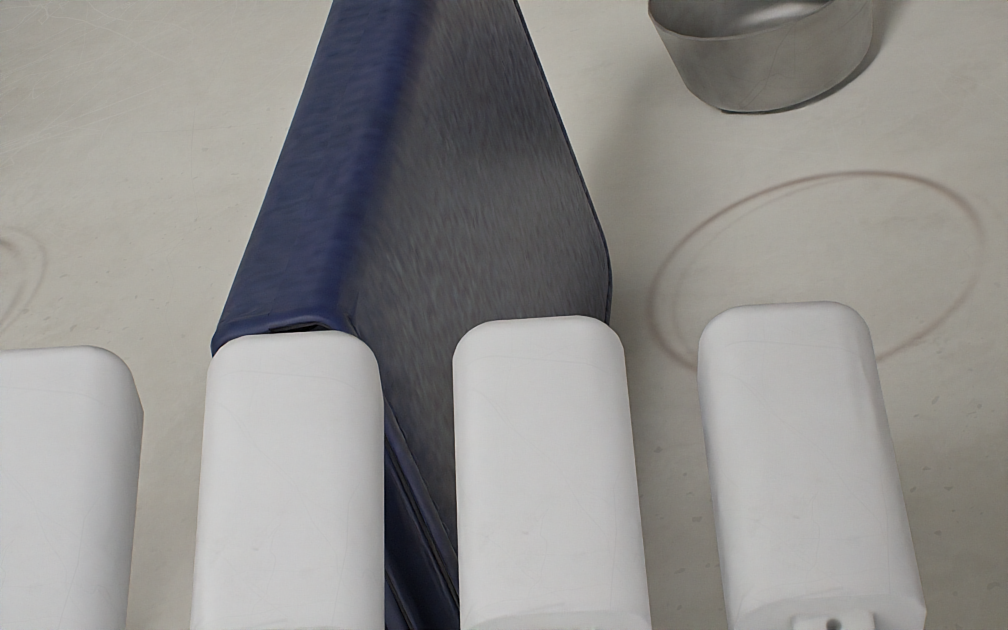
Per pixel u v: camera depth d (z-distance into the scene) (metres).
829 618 0.146
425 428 0.211
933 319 0.285
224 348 0.163
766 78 0.332
